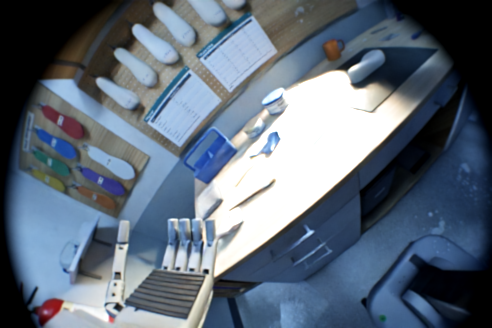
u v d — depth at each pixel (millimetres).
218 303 1137
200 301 119
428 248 387
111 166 613
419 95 212
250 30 447
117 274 129
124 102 454
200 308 114
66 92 326
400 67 268
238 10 374
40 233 393
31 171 378
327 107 416
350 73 359
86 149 520
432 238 387
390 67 295
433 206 620
